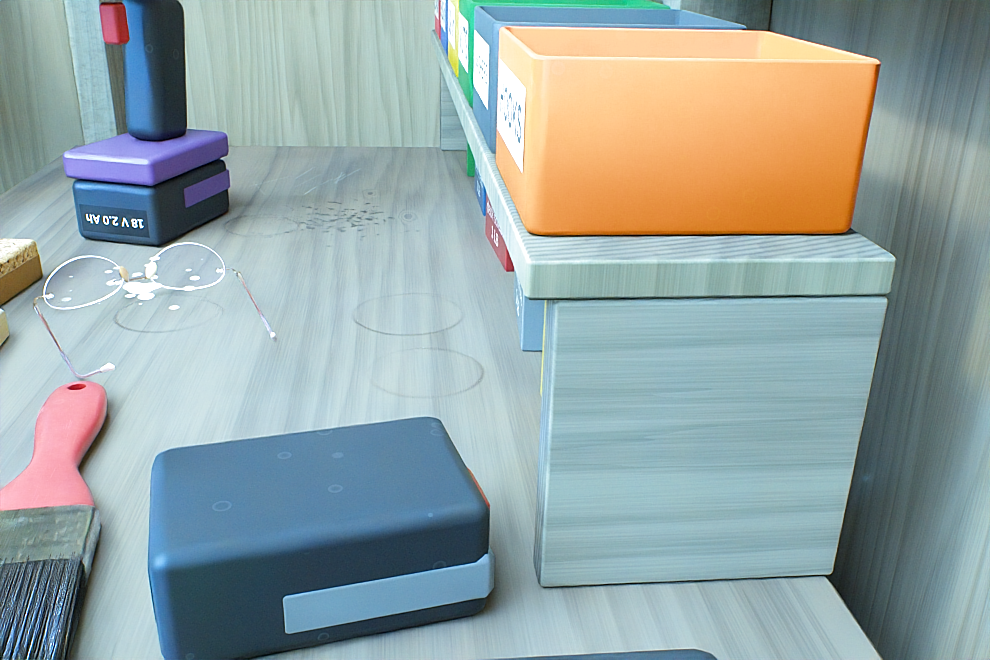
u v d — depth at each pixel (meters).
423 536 0.321
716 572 0.365
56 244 0.738
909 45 0.425
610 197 0.326
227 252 0.730
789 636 0.340
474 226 0.812
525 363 0.553
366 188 0.924
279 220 0.814
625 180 0.324
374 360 0.551
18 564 0.343
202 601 0.304
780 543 0.363
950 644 0.400
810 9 0.525
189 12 1.062
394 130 1.138
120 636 0.331
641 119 0.316
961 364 0.389
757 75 0.314
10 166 1.109
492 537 0.392
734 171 0.327
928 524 0.416
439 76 1.118
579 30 0.408
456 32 0.682
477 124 0.526
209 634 0.309
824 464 0.350
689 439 0.340
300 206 0.858
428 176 0.977
